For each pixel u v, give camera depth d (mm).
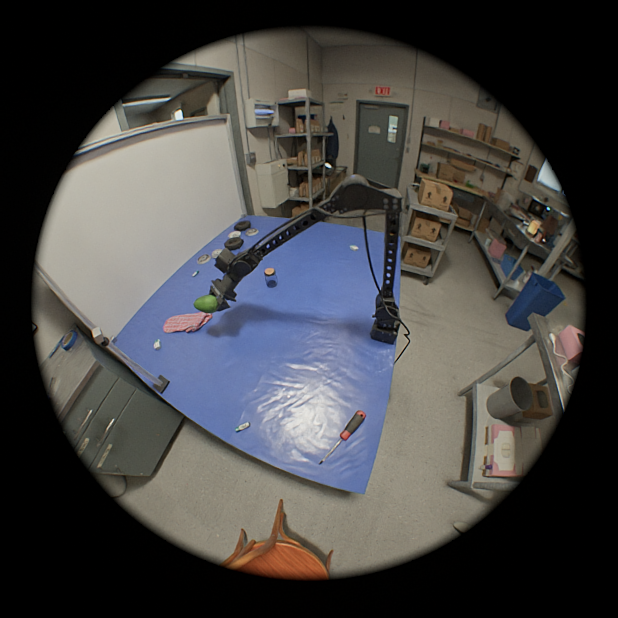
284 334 764
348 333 758
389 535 612
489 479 562
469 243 2736
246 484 881
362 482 406
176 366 663
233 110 1205
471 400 1134
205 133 898
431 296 1902
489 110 1519
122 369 820
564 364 389
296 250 1161
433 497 729
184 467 904
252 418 548
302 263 1070
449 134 2188
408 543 551
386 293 586
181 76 678
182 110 1207
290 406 576
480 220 2558
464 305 1795
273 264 1074
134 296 837
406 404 1204
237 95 1136
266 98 1454
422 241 1681
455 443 947
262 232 1346
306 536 655
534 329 556
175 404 560
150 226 828
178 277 1047
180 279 1032
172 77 646
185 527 611
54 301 510
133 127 2936
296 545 418
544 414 569
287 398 594
